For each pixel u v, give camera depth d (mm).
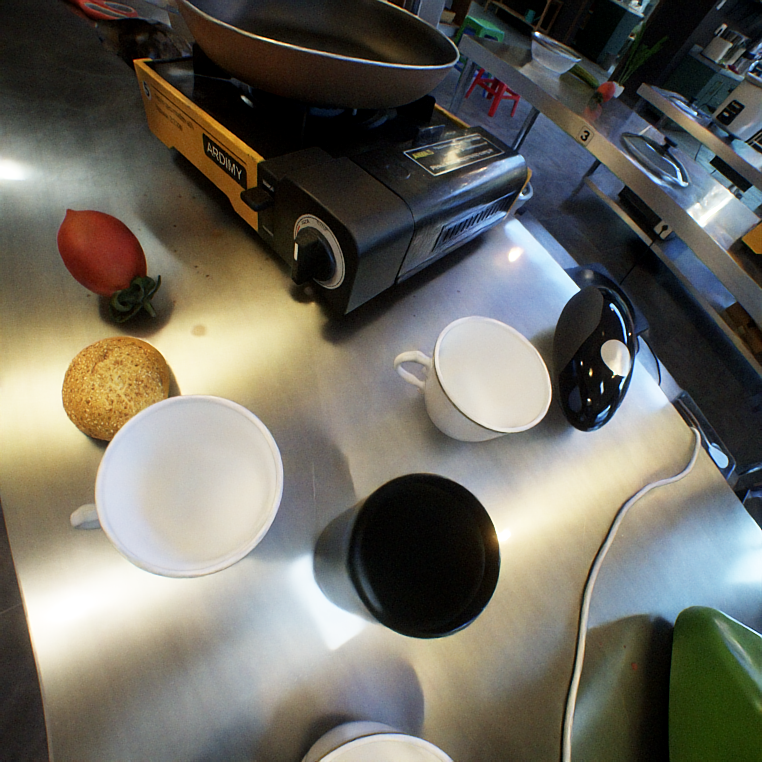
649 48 4348
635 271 2123
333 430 264
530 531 266
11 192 283
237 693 173
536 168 2431
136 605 180
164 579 191
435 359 229
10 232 264
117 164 334
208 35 216
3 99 338
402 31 345
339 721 179
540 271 426
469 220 333
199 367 258
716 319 1835
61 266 263
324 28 352
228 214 337
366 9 343
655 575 274
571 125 871
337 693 186
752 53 4754
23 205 280
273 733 168
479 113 2685
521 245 441
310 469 246
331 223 233
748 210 973
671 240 2099
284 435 252
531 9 5320
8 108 333
